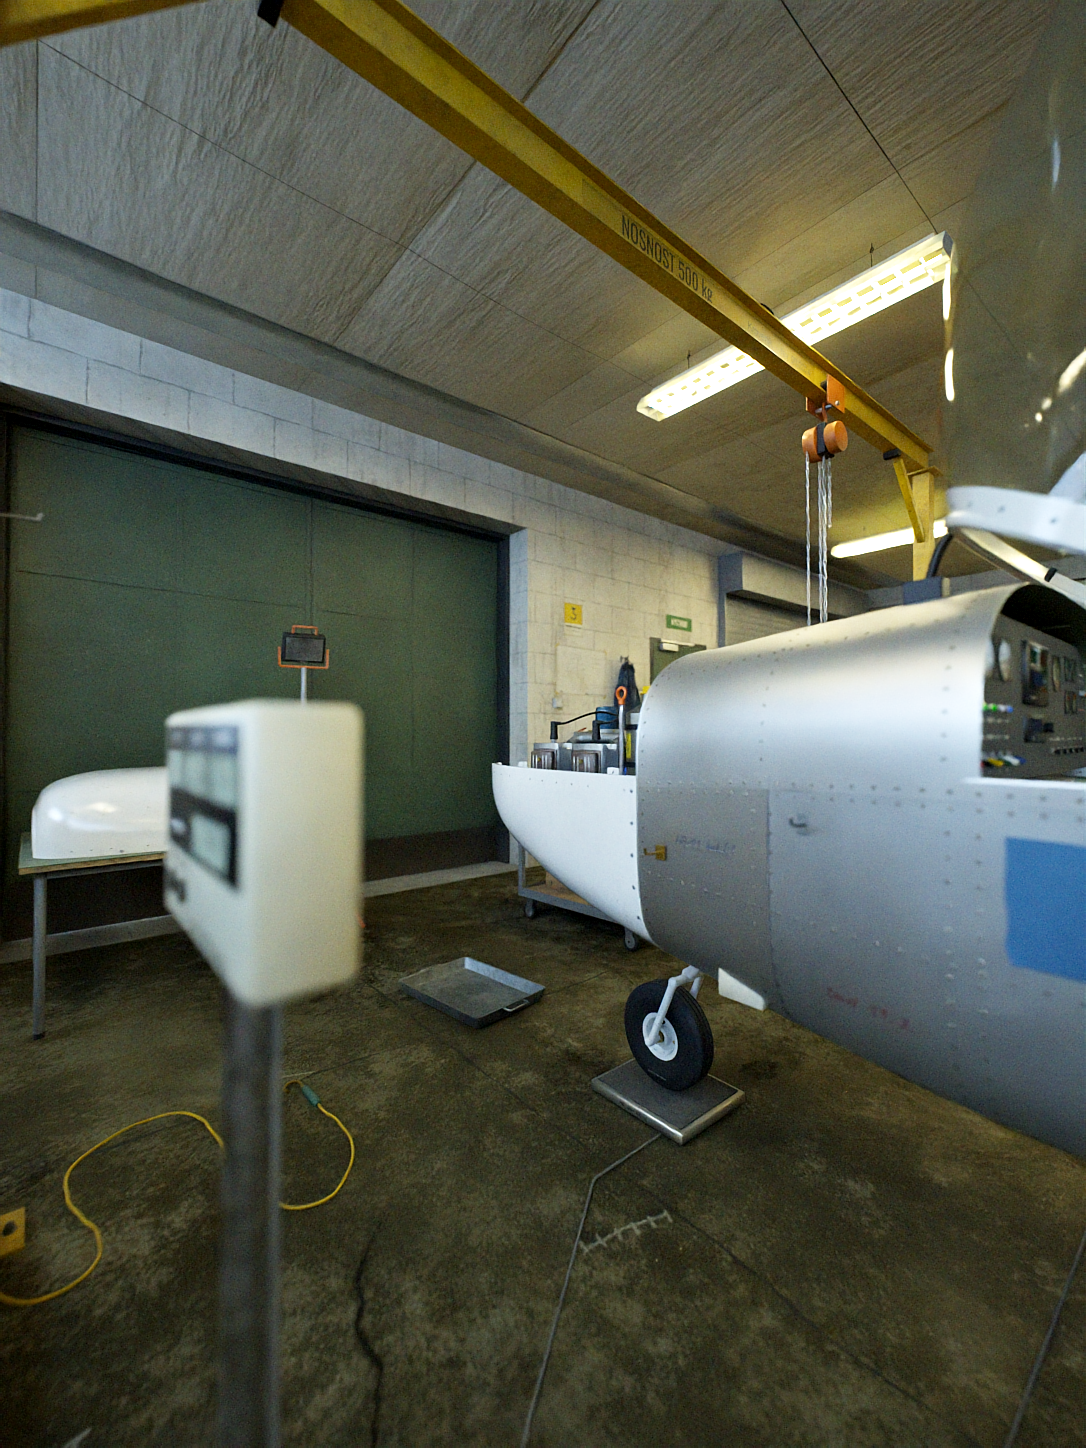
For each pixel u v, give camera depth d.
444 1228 1.338
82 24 1.116
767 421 4.136
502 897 4.030
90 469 3.407
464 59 1.593
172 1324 1.124
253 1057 0.470
